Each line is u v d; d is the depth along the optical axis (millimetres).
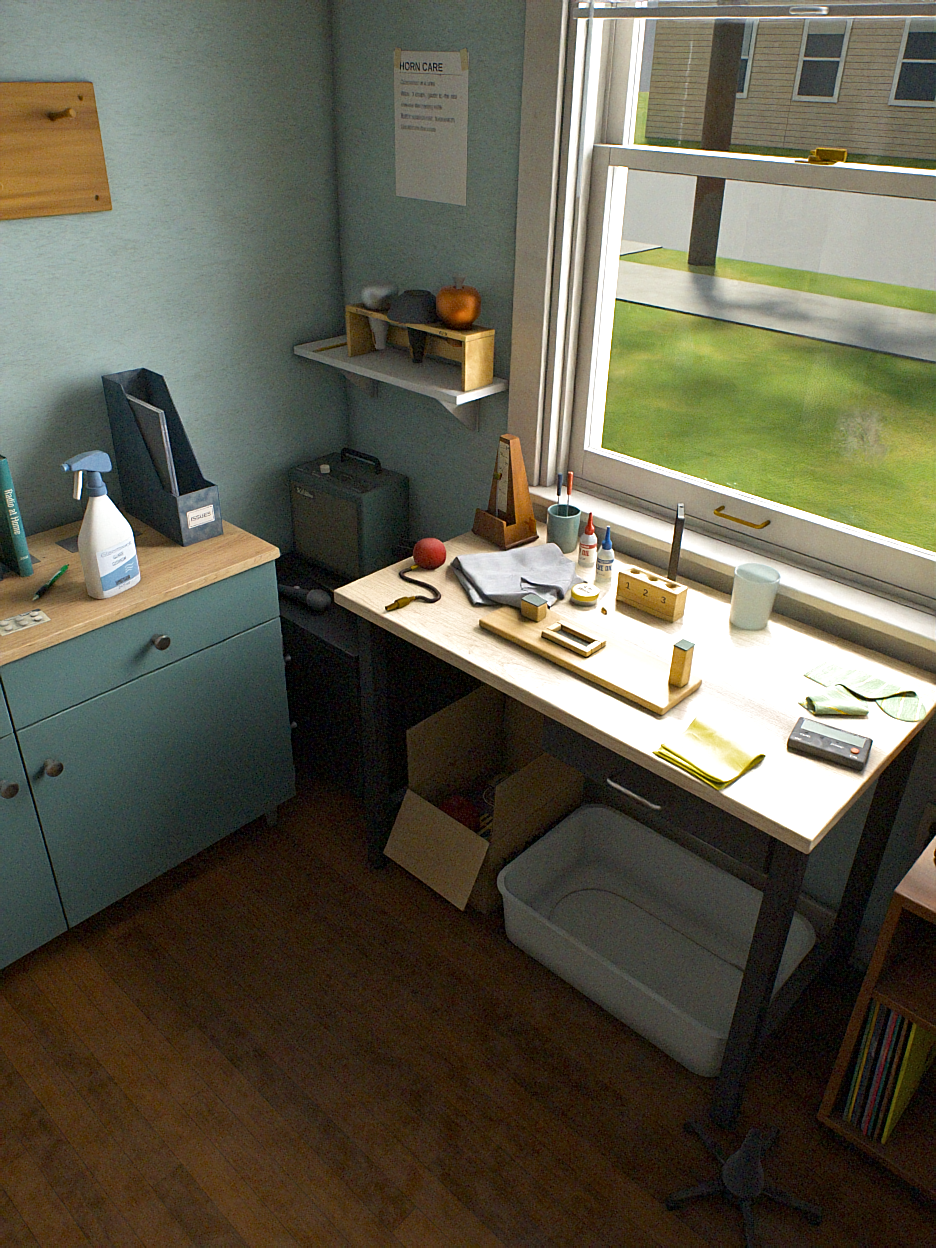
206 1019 1891
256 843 2313
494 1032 1879
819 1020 1917
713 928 2107
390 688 2251
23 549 1820
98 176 1854
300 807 2426
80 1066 1799
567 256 1931
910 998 1464
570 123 1800
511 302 2048
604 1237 1556
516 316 2030
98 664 1769
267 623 2040
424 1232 1558
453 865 2068
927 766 1774
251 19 1980
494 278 2056
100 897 1978
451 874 2069
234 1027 1877
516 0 1784
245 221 2137
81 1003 1917
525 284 1983
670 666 1565
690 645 1541
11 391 1899
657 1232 1565
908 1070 1554
